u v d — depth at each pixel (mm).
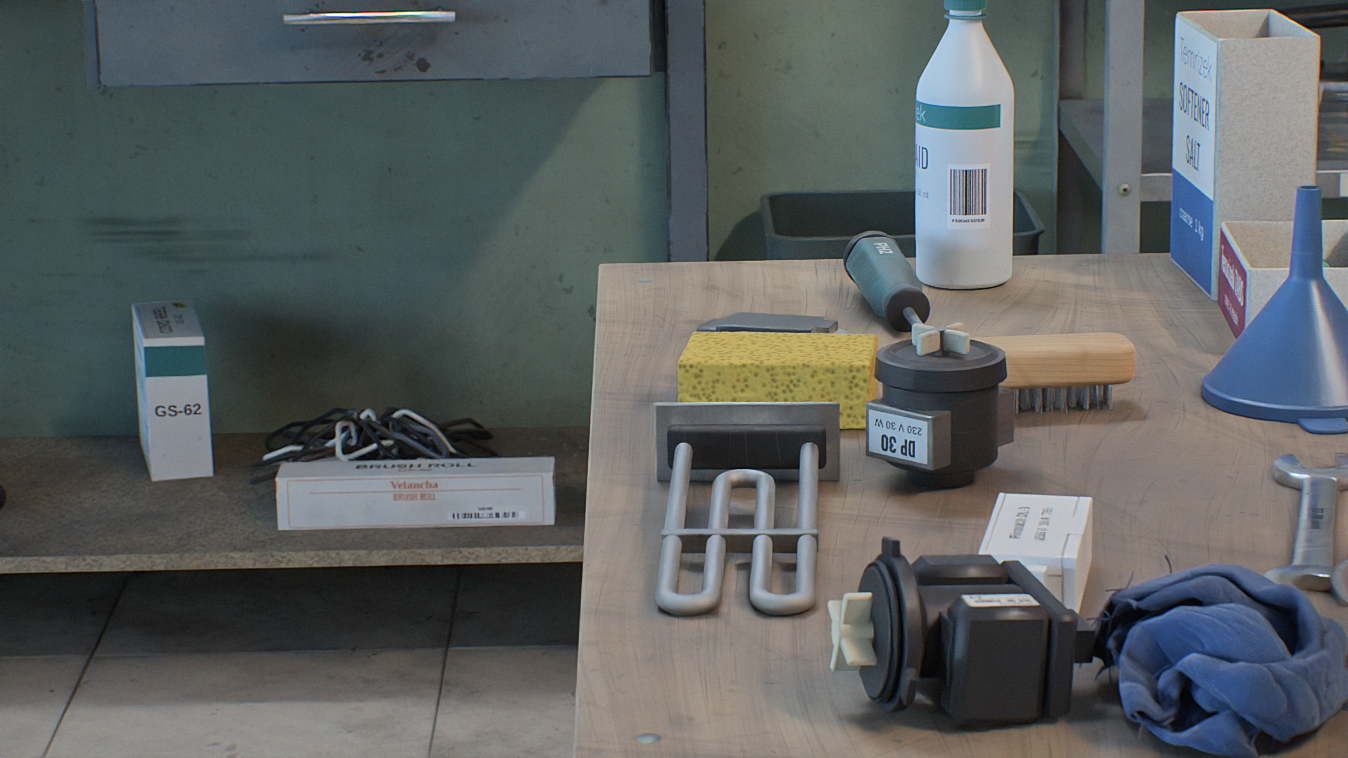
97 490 3682
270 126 3845
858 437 1586
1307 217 1613
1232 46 1805
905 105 3847
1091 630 1223
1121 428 1593
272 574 3945
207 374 3922
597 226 3880
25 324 3903
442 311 3905
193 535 3512
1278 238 1815
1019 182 3873
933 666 1212
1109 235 3413
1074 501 1383
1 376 3919
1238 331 1737
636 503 1486
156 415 3694
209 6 3216
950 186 1862
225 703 3518
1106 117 3396
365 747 3385
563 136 3852
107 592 3890
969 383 1475
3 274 3887
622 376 1706
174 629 3757
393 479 3510
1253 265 1819
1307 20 3672
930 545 1419
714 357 1605
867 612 1210
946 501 1481
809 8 3816
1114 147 3389
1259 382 1609
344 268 3890
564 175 3864
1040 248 3894
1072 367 1611
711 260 3893
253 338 3911
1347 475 1484
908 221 3842
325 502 3516
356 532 3512
